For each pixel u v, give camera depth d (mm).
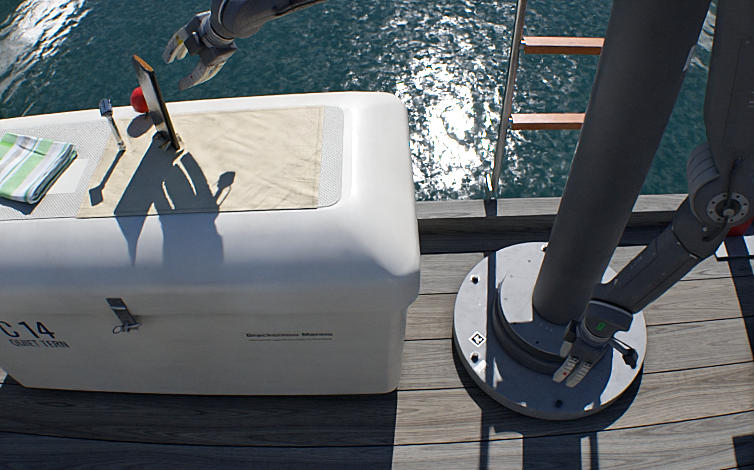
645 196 1768
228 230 1012
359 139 1152
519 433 1364
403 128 1248
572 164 1104
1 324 1144
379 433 1382
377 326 1140
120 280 1005
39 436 1372
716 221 731
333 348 1213
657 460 1288
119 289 1010
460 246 1753
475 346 1478
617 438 1336
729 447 1288
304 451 1356
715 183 693
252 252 1002
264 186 1070
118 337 1178
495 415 1399
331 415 1416
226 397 1453
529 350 1386
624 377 1395
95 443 1365
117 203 1056
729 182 672
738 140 634
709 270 1652
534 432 1363
